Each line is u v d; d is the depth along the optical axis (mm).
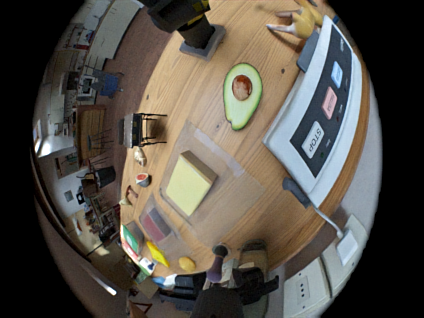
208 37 159
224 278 211
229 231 246
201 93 215
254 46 159
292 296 59
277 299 93
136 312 178
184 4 68
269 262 197
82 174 2522
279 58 146
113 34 1088
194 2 67
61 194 1347
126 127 186
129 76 1453
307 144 104
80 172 2387
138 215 389
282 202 191
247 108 166
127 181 372
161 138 269
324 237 100
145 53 1261
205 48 177
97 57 1429
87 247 1905
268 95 172
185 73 219
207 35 153
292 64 138
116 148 1882
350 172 83
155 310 313
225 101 176
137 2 878
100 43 948
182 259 310
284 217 193
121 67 1530
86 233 2294
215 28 160
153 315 259
